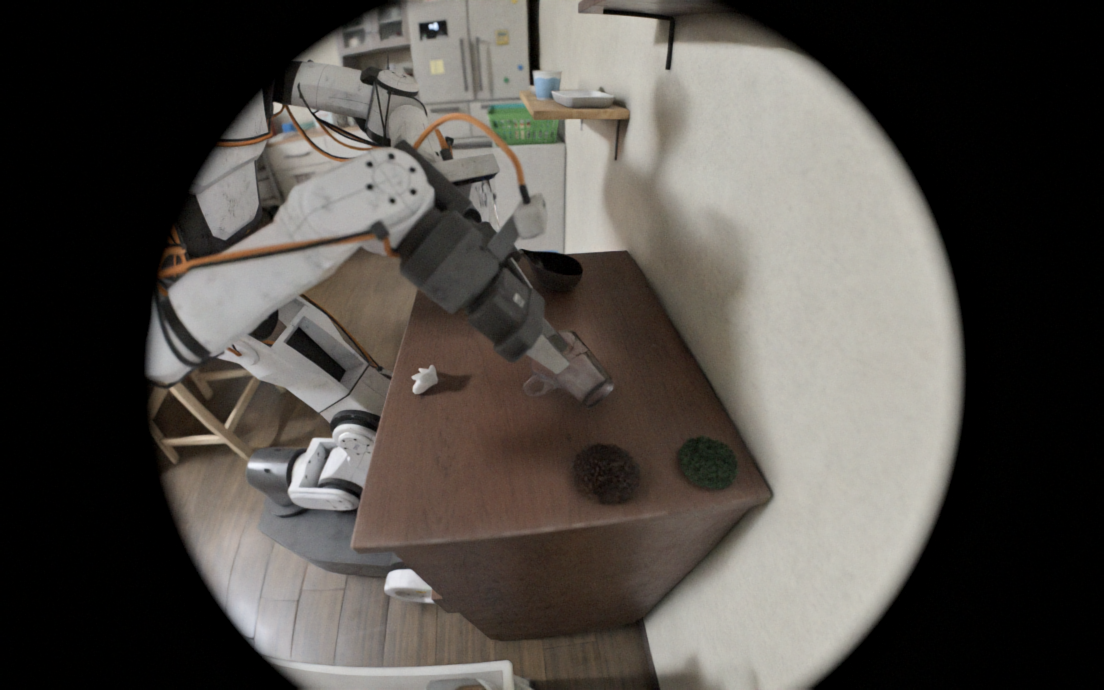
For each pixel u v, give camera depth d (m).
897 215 0.205
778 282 0.343
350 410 0.717
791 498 0.347
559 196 1.589
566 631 0.924
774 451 0.372
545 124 1.386
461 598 0.535
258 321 0.282
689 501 0.368
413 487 0.381
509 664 0.438
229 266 0.249
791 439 0.344
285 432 1.454
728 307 0.438
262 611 0.939
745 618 0.434
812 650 0.302
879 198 0.217
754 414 0.405
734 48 0.335
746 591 0.433
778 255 0.338
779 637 0.360
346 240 0.270
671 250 0.583
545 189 1.559
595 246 1.118
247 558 1.058
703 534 0.453
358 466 0.792
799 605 0.331
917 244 0.193
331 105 0.565
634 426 0.440
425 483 0.384
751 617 0.420
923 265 0.192
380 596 1.013
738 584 0.452
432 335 0.572
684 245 0.536
